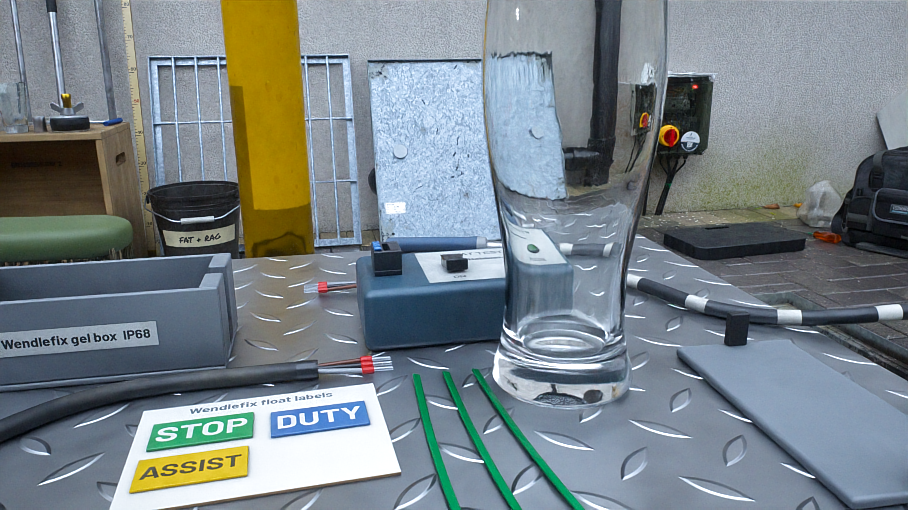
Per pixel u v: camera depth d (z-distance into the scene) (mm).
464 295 359
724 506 236
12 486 252
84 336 321
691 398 310
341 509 237
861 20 2817
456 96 2505
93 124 2096
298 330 391
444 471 254
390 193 2416
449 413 299
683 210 2897
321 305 429
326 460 263
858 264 2174
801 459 257
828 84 2867
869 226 2323
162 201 1994
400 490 247
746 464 260
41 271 366
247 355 359
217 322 332
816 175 2977
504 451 270
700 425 288
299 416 292
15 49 2258
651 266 499
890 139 2873
